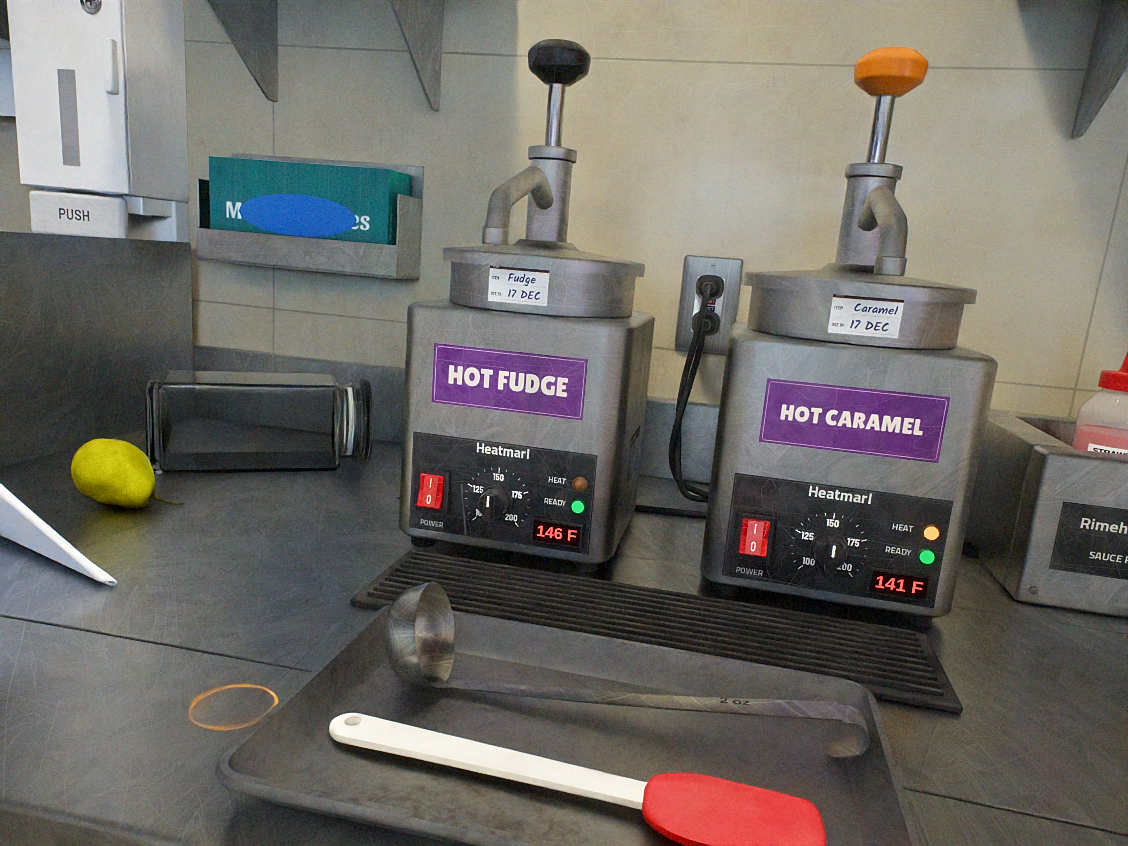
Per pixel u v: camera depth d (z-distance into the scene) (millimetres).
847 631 610
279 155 1089
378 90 1045
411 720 464
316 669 472
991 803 439
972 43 899
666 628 589
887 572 636
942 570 631
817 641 595
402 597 484
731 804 393
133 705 463
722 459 656
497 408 681
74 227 1043
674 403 1018
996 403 960
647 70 973
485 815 392
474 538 708
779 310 658
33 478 842
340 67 1050
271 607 594
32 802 383
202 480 878
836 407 623
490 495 669
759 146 962
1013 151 909
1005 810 436
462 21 1007
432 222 1062
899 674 557
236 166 1028
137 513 764
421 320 682
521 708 485
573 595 633
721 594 685
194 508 790
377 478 938
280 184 1020
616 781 406
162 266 1066
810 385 624
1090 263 914
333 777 410
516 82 1007
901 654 584
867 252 673
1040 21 882
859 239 673
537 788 414
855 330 623
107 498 761
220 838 368
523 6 989
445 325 677
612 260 689
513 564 712
